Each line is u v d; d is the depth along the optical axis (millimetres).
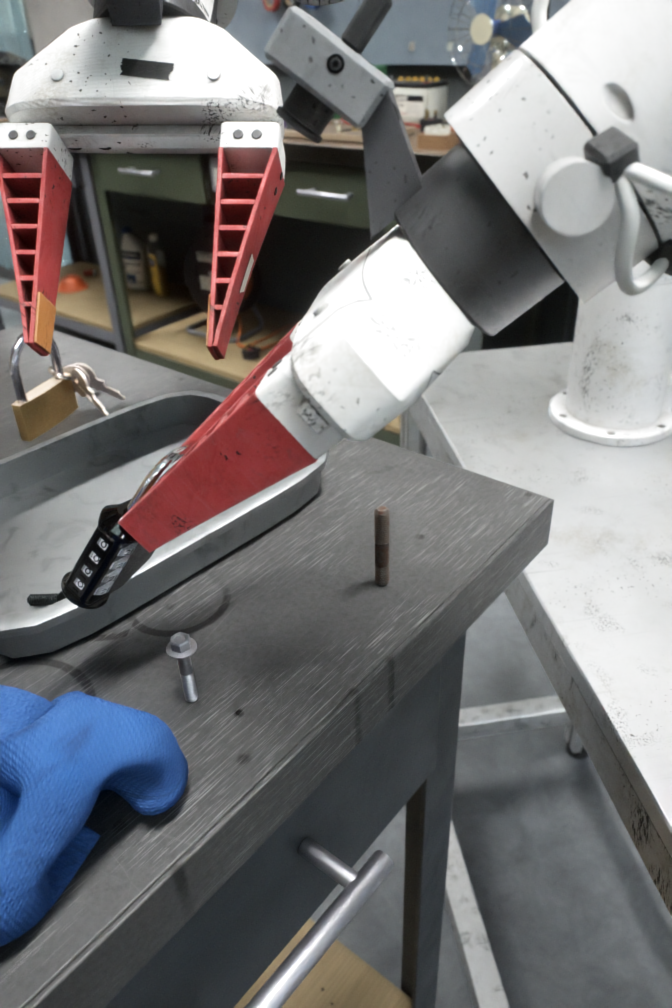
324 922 360
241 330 2671
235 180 332
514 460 733
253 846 321
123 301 2538
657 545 612
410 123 1926
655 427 756
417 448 981
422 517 467
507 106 213
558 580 582
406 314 224
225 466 265
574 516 651
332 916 362
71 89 333
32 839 243
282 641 381
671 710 472
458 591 407
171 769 286
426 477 505
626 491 680
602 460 726
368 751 426
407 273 227
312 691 353
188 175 2052
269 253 2801
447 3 1952
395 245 236
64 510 483
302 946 351
